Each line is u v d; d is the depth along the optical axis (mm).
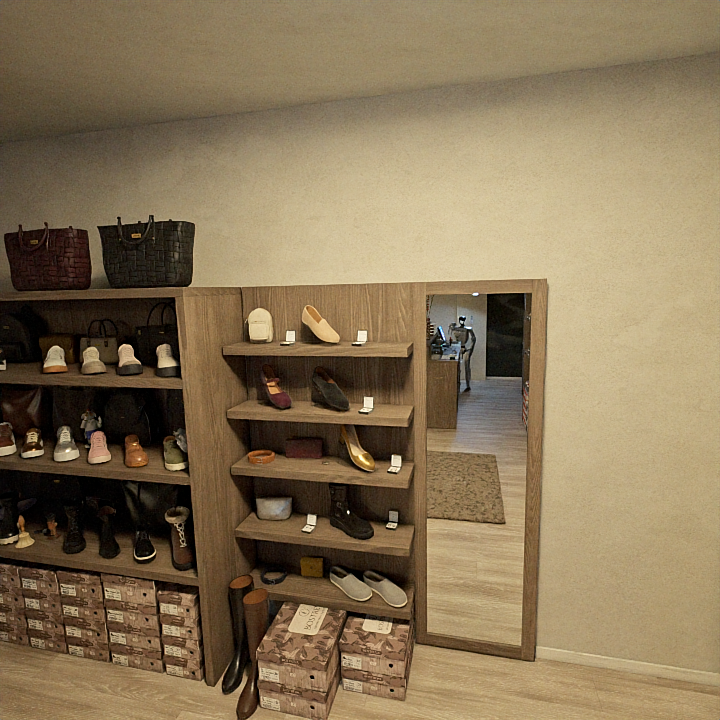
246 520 2363
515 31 1564
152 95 1998
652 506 2034
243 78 1860
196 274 2398
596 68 1841
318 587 2310
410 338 2155
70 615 2298
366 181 2121
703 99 1772
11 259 2100
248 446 2432
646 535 2058
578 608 2179
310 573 2391
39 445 2309
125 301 2490
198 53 1657
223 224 2321
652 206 1865
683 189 1831
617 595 2127
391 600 2155
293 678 1950
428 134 2027
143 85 1900
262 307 2310
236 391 2301
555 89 1886
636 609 2116
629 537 2076
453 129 2000
